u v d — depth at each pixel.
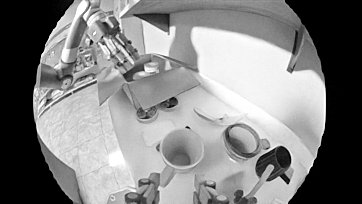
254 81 0.325
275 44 0.210
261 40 0.242
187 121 0.372
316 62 0.089
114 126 0.338
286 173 0.178
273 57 0.235
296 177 0.143
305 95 0.173
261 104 0.331
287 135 0.248
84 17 0.143
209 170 0.241
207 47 0.432
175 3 0.264
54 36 0.841
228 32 0.322
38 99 0.956
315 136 0.131
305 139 0.183
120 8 1.331
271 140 0.295
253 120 0.365
